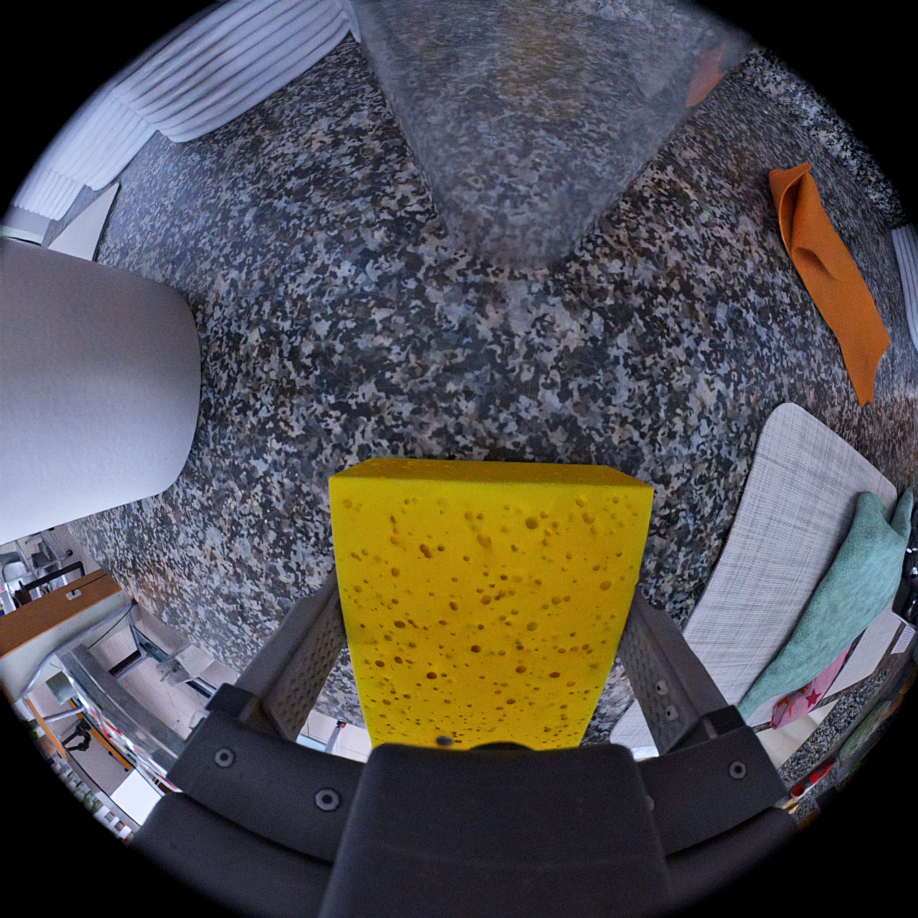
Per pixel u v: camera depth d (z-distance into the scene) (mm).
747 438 115
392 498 89
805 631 108
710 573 125
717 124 85
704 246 104
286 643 73
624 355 116
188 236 122
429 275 118
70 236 123
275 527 138
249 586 145
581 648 91
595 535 86
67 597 895
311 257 120
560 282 114
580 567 87
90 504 82
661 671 64
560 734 98
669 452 119
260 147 111
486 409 123
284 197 116
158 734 699
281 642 73
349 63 98
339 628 96
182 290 126
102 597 1120
